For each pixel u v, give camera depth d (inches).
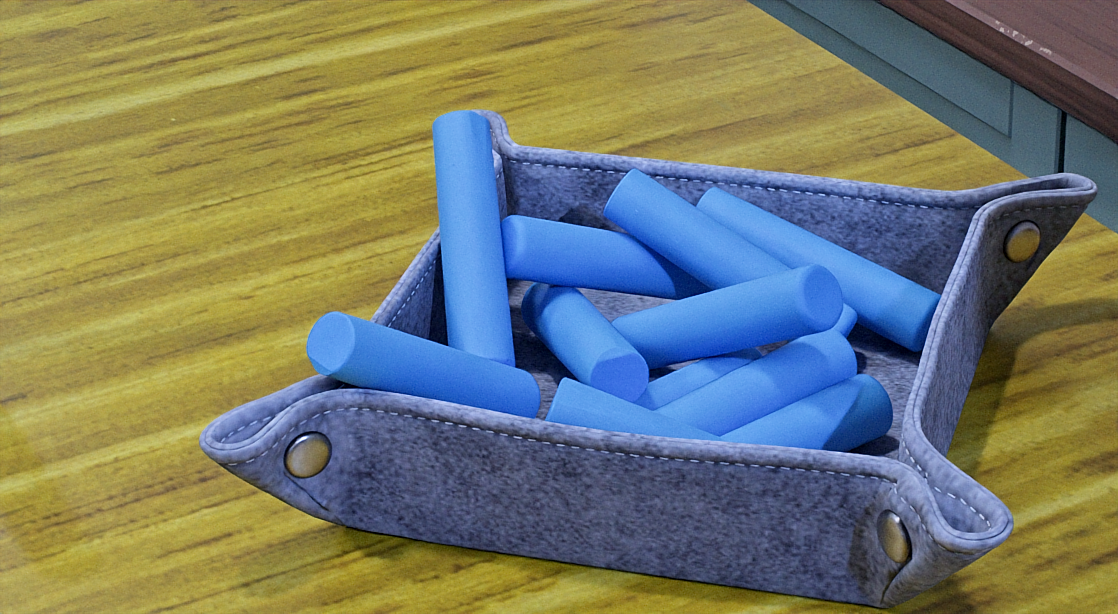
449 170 38.27
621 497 34.05
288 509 36.33
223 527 35.97
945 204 39.28
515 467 34.33
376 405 34.65
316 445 34.67
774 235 39.28
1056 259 42.05
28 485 37.00
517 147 41.05
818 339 36.93
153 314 41.25
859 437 36.29
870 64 59.55
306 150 46.27
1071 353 39.45
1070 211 39.46
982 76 55.27
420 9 51.70
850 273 38.83
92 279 42.32
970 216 39.37
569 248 38.36
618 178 40.69
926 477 32.93
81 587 34.78
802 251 39.10
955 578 34.46
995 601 33.98
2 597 34.60
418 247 42.98
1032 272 39.83
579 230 38.64
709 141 46.15
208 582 34.83
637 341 37.72
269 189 44.97
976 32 54.00
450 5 51.84
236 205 44.48
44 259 42.97
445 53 49.79
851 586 33.84
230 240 43.37
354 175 45.35
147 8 52.20
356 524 35.68
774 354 36.71
